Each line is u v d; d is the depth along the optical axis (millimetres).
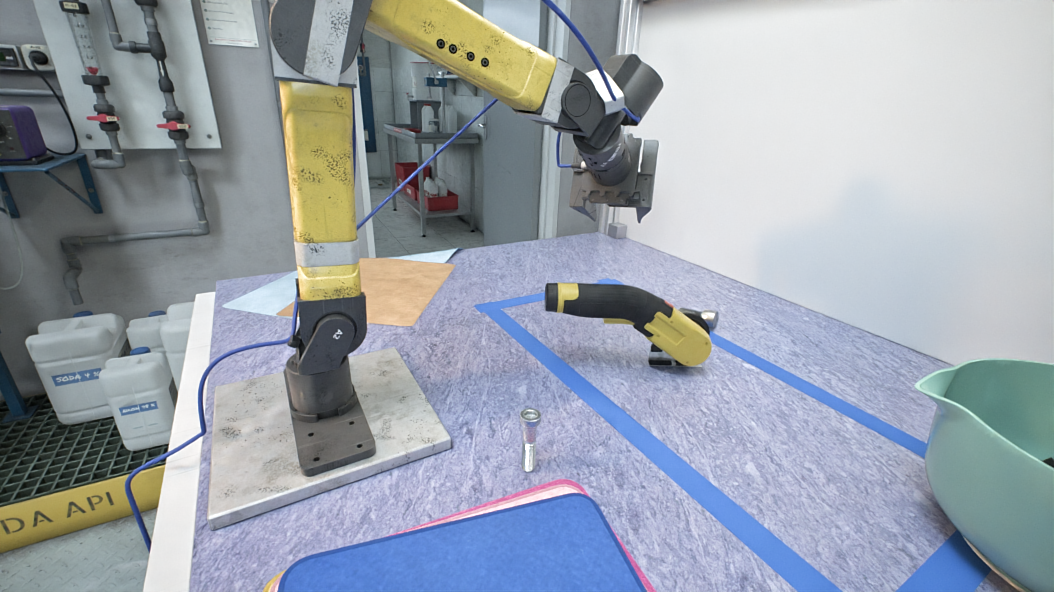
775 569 387
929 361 725
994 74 625
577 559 378
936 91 680
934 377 435
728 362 697
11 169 1232
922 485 482
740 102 948
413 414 530
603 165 568
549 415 563
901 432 561
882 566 394
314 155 411
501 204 3082
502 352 697
